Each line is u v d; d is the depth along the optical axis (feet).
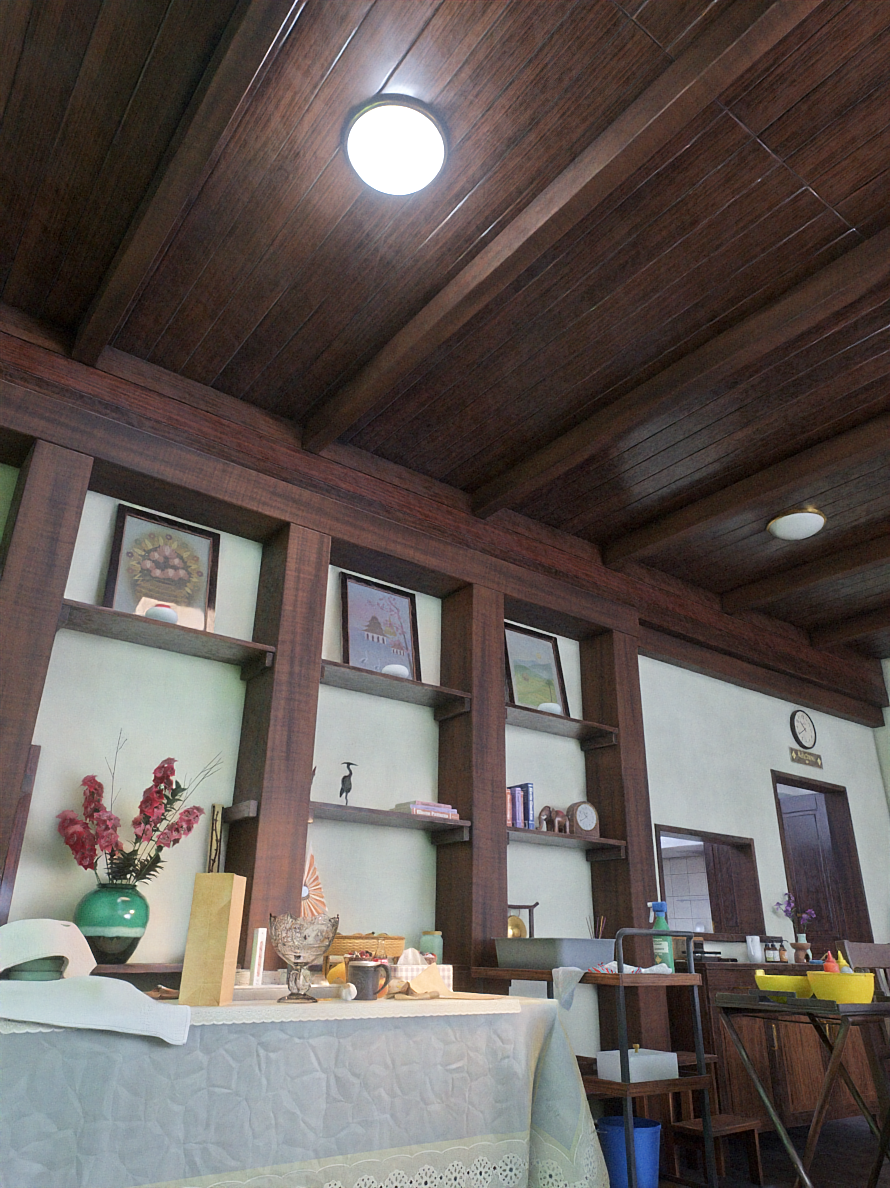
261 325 10.983
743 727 18.888
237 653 11.203
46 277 10.276
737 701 19.069
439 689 12.682
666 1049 13.176
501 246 9.389
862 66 7.714
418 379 11.978
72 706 10.205
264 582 12.124
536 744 14.777
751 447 13.439
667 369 11.619
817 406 12.415
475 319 10.810
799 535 15.620
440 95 8.013
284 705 10.951
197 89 7.987
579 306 10.566
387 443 13.484
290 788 10.635
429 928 12.284
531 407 12.533
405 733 13.113
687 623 17.792
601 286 10.246
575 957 10.305
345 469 13.304
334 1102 6.973
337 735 12.348
